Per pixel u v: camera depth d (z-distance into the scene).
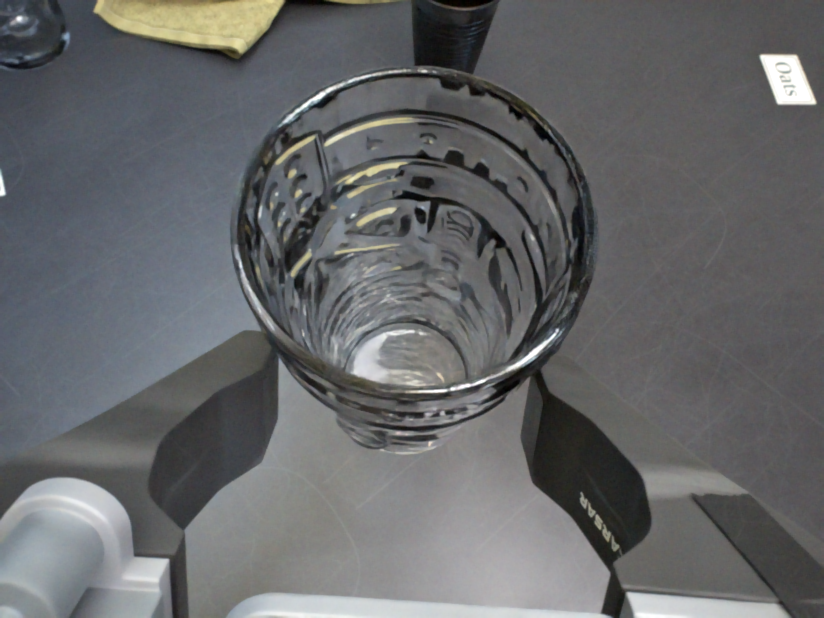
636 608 0.095
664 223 0.457
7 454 0.360
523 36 0.529
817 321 0.431
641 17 0.547
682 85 0.516
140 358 0.389
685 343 0.418
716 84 0.519
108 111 0.467
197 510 0.140
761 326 0.427
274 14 0.508
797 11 0.563
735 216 0.464
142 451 0.118
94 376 0.382
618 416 0.143
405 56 0.510
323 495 0.361
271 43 0.507
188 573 0.340
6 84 0.471
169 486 0.128
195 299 0.408
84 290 0.406
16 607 0.078
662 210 0.462
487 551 0.354
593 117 0.496
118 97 0.473
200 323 0.401
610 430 0.137
